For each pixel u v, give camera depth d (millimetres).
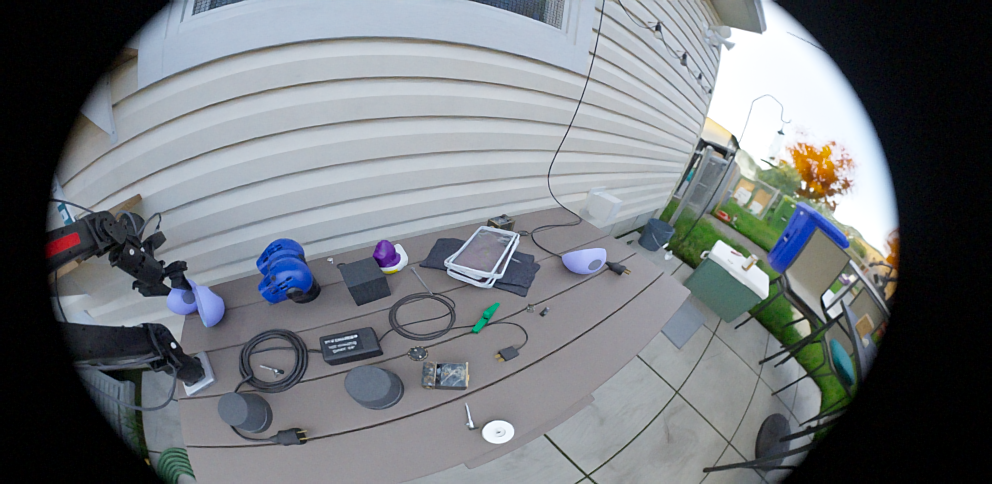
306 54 258
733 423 410
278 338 316
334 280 454
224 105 241
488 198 775
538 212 776
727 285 971
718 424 443
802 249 668
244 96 256
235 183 358
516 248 599
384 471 166
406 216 671
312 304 394
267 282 296
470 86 481
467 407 267
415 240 594
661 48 553
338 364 298
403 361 327
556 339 382
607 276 532
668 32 489
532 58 466
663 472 329
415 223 715
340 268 399
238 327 309
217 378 209
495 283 483
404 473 168
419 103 456
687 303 1122
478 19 327
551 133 698
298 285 316
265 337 305
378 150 497
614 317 425
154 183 221
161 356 122
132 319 266
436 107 482
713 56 712
